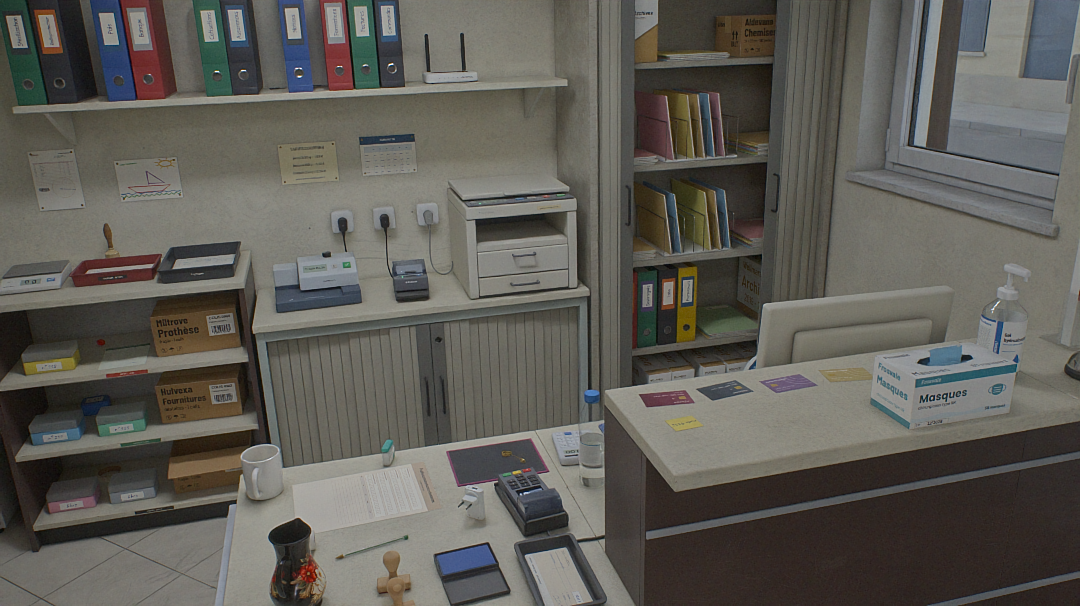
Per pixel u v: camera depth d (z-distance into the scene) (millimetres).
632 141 3017
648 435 1328
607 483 1538
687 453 1270
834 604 1527
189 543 2942
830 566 1496
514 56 3241
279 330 2877
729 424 1356
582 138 3052
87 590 2711
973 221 2606
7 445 2784
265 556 1622
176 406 2998
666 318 3370
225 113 3037
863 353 1678
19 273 2809
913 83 2989
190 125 3019
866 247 3137
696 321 3584
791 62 3087
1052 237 2329
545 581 1517
